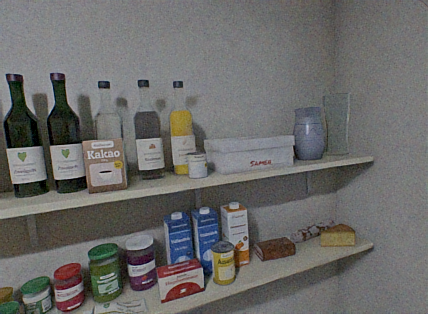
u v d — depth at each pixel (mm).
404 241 914
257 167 788
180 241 792
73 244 788
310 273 1167
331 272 1217
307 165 825
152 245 819
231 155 750
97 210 805
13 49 693
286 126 1048
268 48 986
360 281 1111
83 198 587
